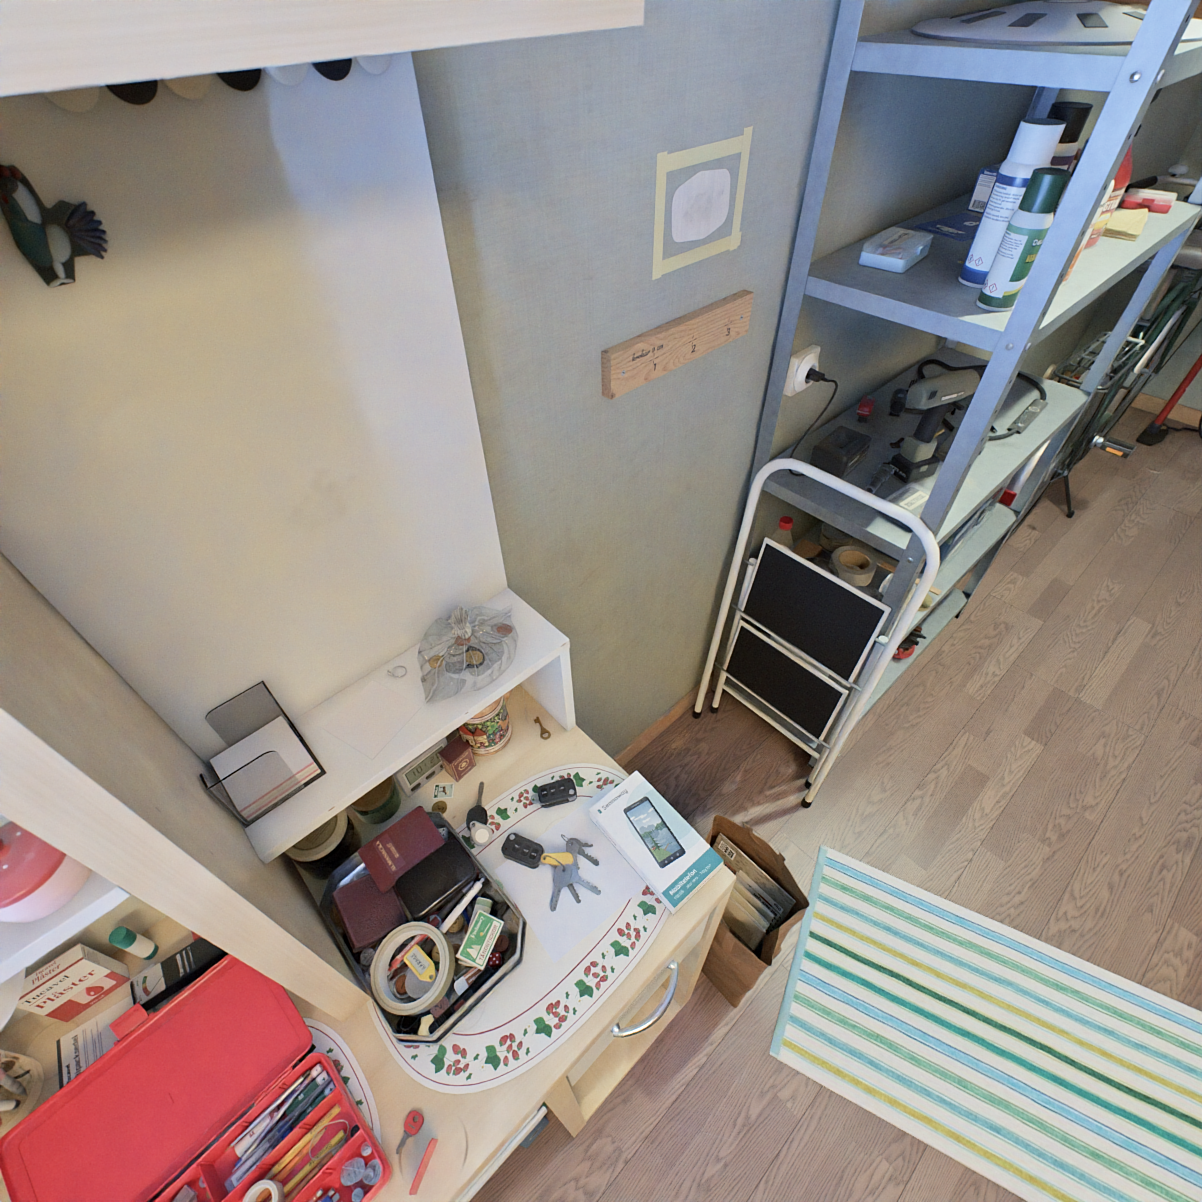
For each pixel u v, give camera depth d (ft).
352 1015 2.483
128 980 2.583
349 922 2.595
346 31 0.853
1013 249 2.903
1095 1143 3.998
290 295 1.748
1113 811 5.527
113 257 1.452
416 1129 2.226
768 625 5.055
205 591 2.032
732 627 5.484
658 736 6.163
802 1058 4.339
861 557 5.458
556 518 3.349
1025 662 6.691
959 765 5.871
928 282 3.373
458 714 2.586
